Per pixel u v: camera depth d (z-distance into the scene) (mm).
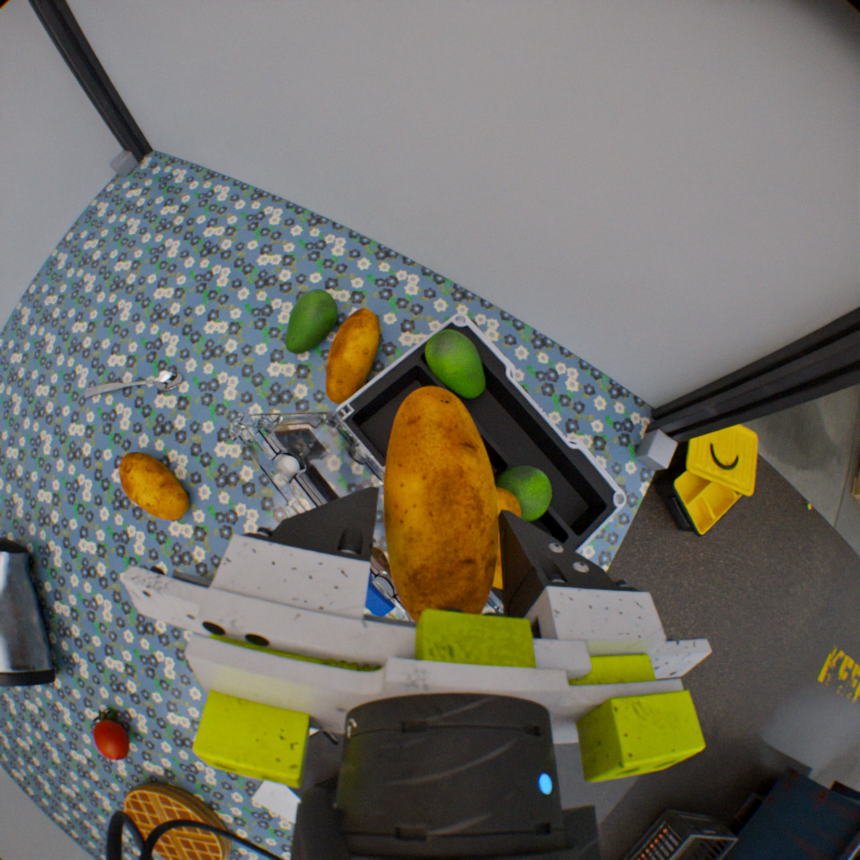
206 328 534
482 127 293
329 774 408
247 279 549
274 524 491
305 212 574
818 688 1177
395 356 535
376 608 278
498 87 246
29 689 411
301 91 336
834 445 1395
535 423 480
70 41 281
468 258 488
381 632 101
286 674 86
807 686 1182
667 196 254
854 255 172
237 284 548
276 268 554
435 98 284
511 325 550
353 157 411
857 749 1081
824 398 1436
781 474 1359
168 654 450
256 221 569
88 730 410
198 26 270
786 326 272
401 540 174
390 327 542
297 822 64
